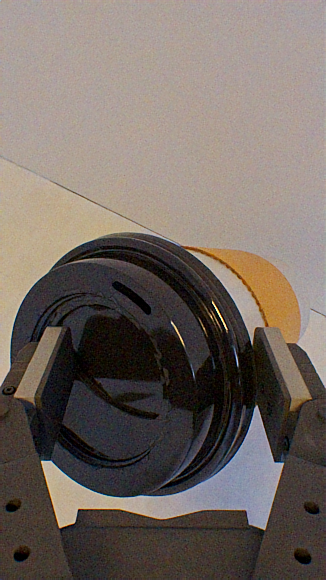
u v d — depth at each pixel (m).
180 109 0.223
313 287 0.332
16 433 0.094
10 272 0.371
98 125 0.274
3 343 0.355
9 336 0.357
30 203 0.388
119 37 0.199
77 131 0.293
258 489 0.332
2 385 0.116
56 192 0.392
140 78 0.217
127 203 0.358
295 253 0.299
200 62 0.189
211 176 0.264
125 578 0.067
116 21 0.192
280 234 0.286
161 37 0.188
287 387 0.109
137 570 0.069
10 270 0.372
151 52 0.198
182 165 0.268
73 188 0.385
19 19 0.221
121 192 0.345
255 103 0.195
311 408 0.100
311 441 0.091
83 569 0.069
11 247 0.377
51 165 0.364
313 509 0.073
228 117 0.211
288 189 0.239
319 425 0.095
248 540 0.073
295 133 0.200
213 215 0.306
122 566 0.069
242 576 0.068
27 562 0.064
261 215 0.276
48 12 0.207
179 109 0.223
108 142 0.286
